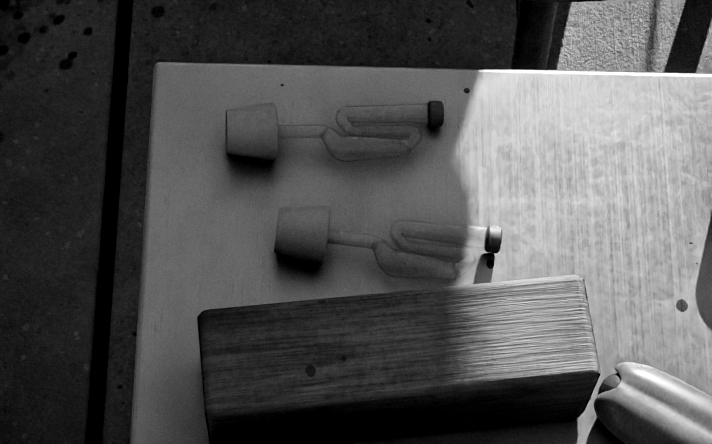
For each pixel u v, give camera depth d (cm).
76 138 200.5
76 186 198.1
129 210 197.1
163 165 104.2
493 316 93.4
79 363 189.7
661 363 100.1
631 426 95.9
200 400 98.4
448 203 103.8
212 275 101.4
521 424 98.4
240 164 104.3
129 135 200.9
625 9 209.7
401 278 101.7
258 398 91.2
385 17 208.2
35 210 196.8
